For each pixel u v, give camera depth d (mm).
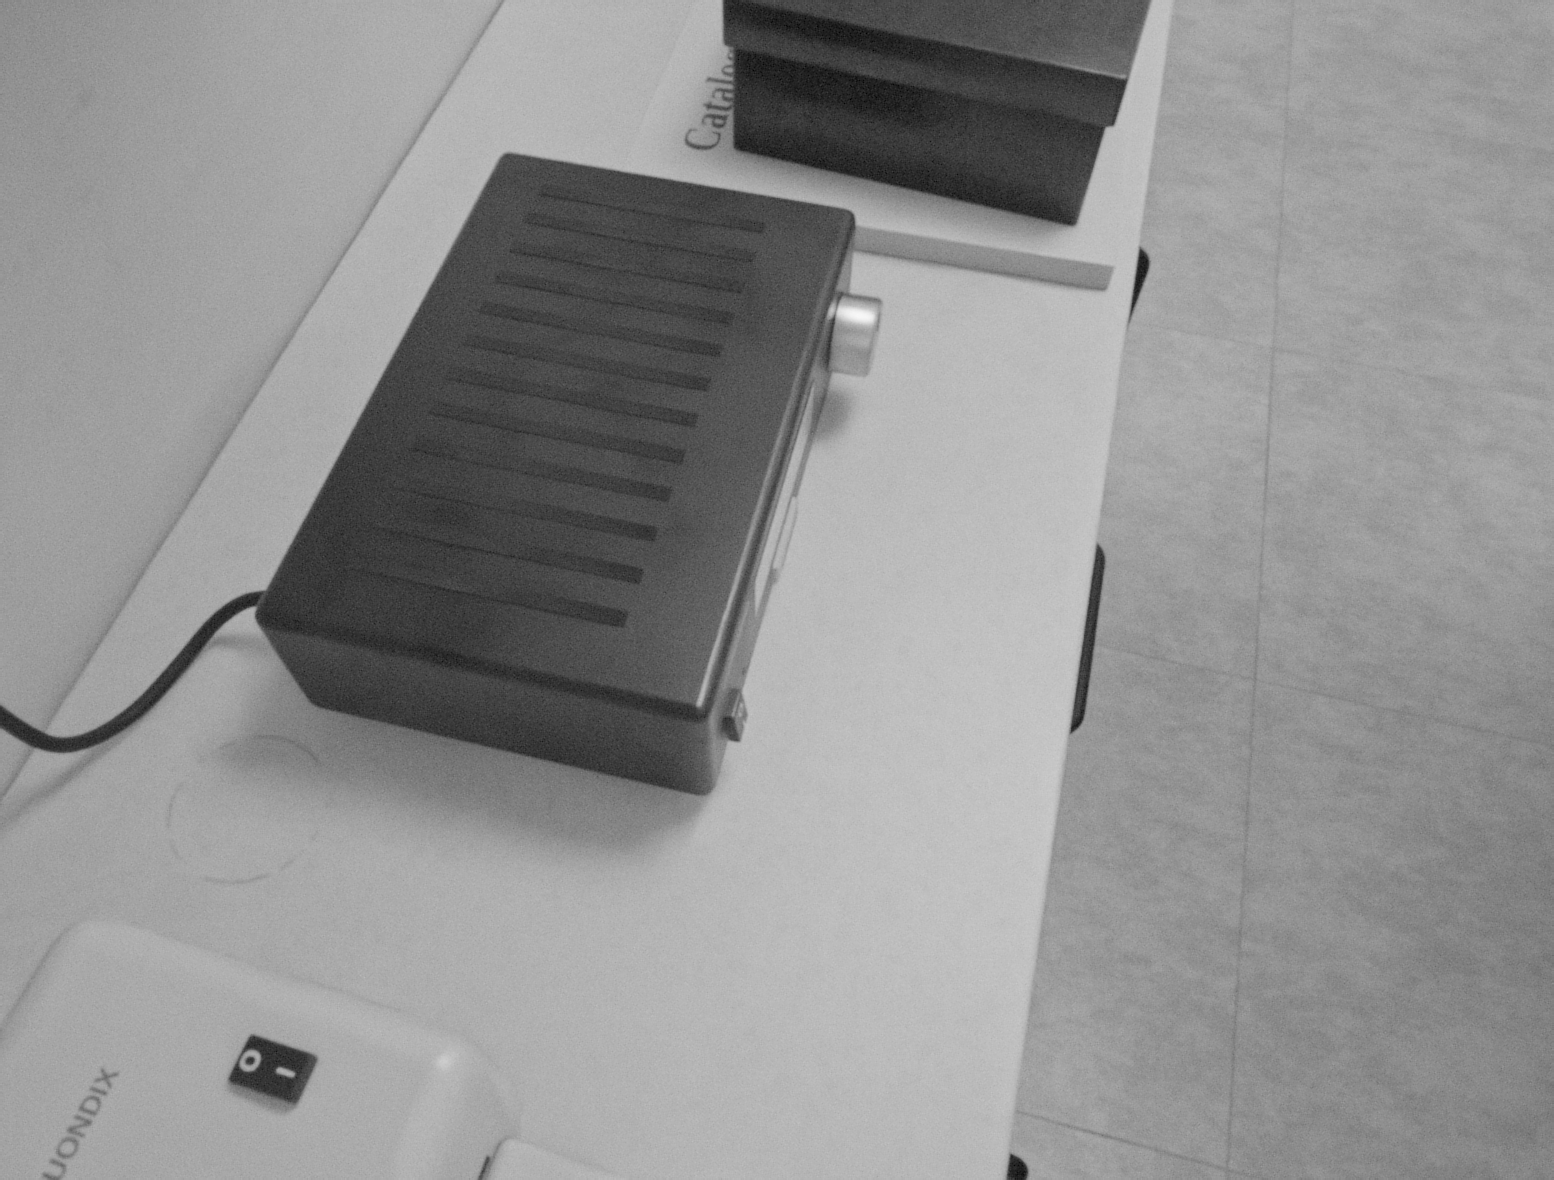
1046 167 634
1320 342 1862
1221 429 1772
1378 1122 1281
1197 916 1395
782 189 675
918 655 541
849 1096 445
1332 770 1491
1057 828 1451
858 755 516
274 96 584
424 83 724
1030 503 585
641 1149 435
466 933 475
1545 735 1516
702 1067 450
